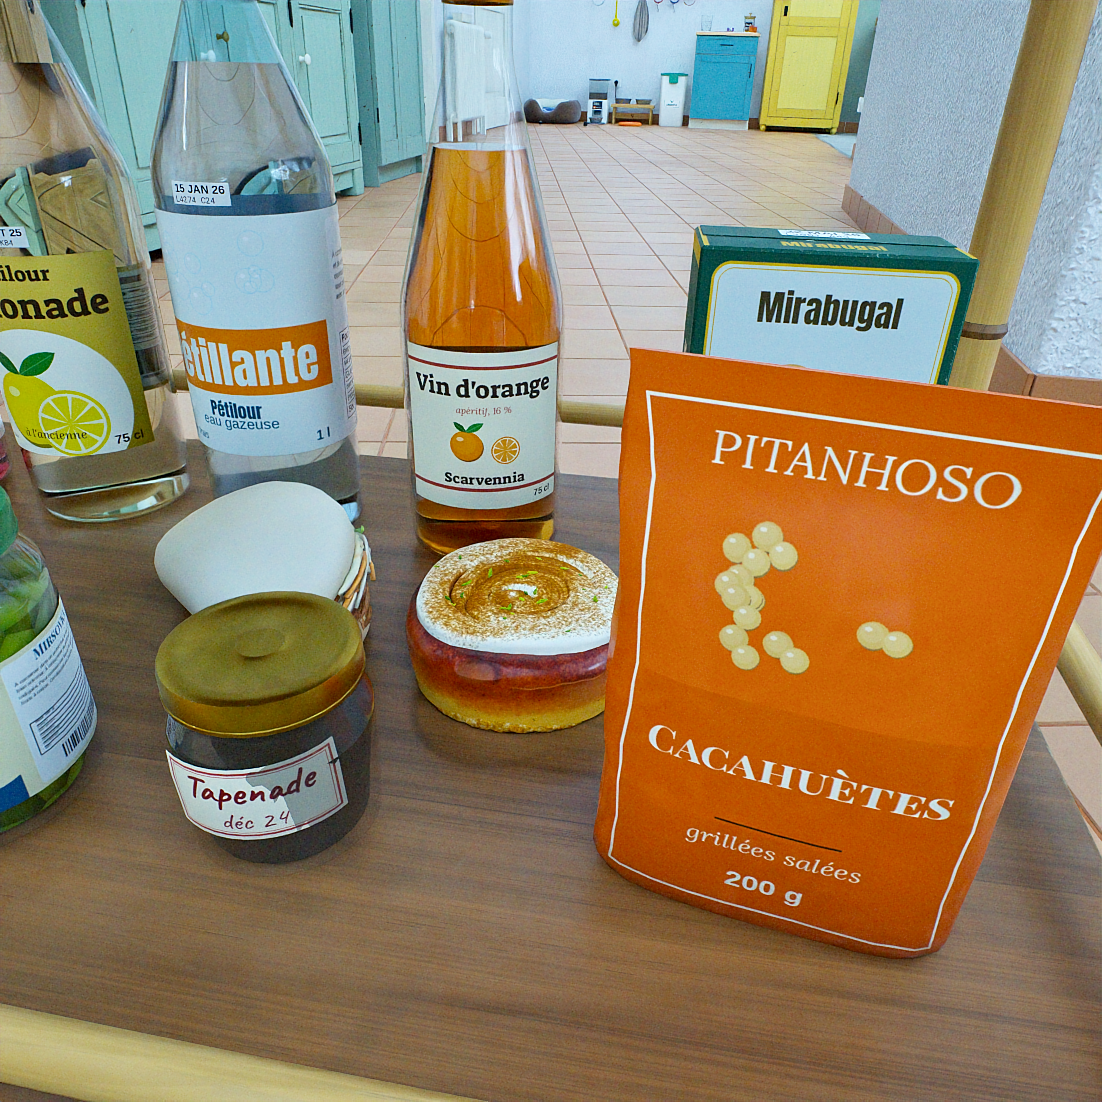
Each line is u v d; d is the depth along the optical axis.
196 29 2.187
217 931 0.247
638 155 5.258
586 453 1.166
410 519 0.474
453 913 0.255
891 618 0.196
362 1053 0.218
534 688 0.310
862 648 0.199
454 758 0.312
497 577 0.356
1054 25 0.368
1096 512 0.182
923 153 2.233
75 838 0.275
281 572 0.334
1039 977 0.241
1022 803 0.299
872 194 2.855
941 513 0.191
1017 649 0.190
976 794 0.206
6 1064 0.168
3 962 0.236
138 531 0.454
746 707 0.213
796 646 0.204
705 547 0.208
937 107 2.138
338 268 0.400
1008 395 0.178
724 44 7.601
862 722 0.203
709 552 0.207
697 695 0.217
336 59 3.028
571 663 0.313
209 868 0.266
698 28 7.945
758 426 0.199
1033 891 0.267
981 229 0.418
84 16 1.792
